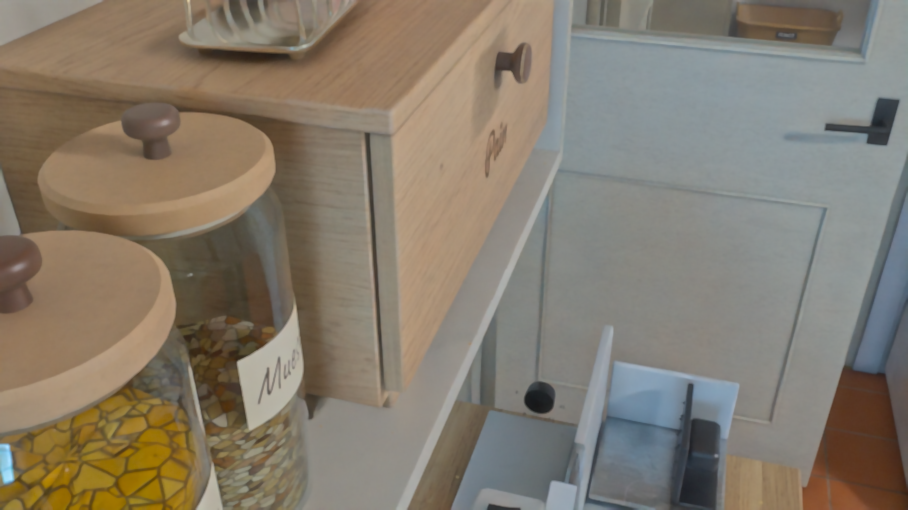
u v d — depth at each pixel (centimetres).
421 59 49.2
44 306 30.1
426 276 53.8
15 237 29.8
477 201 64.1
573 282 211.3
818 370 204.0
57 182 38.0
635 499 95.2
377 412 58.0
